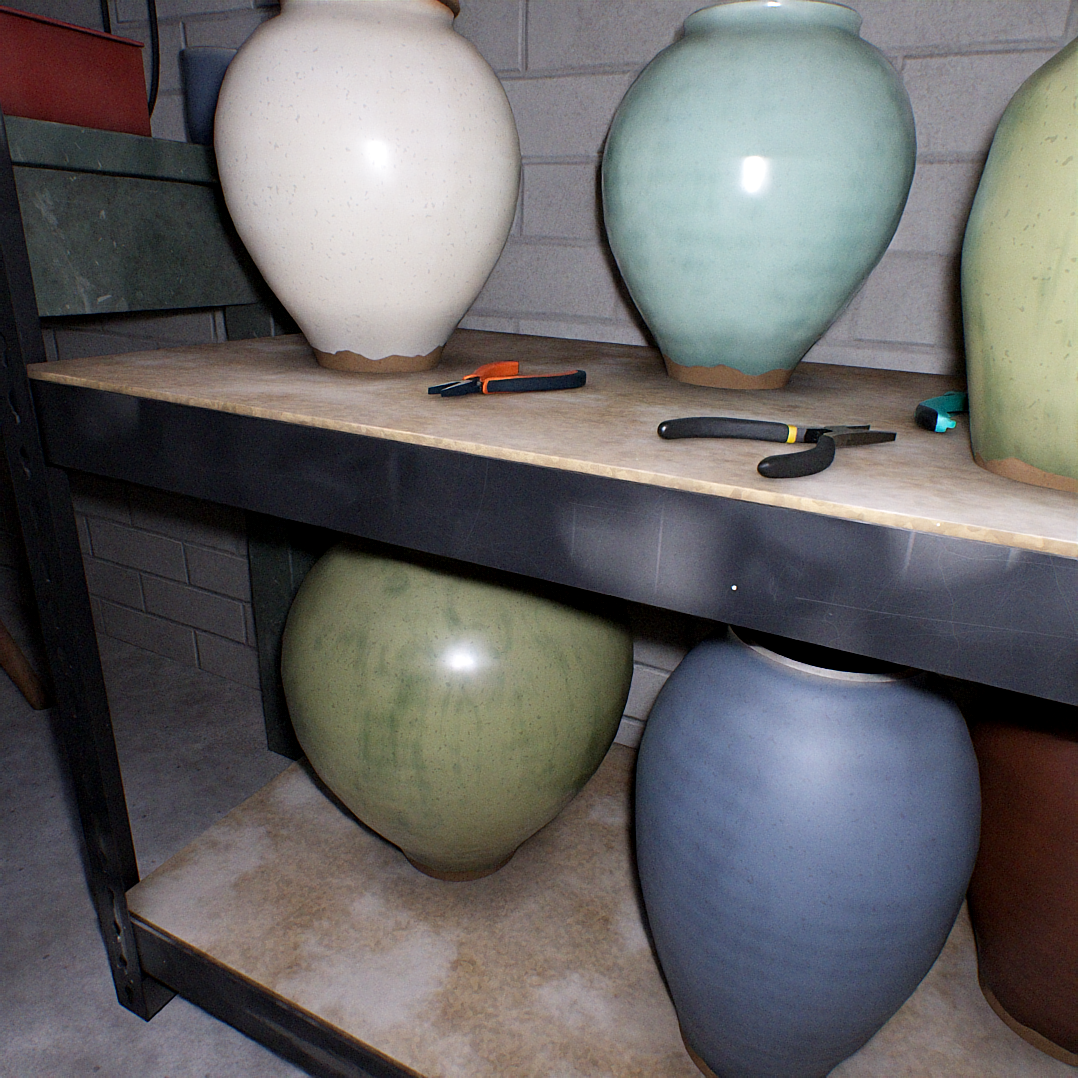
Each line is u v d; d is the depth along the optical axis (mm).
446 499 384
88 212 651
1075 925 501
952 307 651
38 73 570
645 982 623
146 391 464
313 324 535
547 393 502
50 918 801
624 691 638
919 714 424
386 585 574
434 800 572
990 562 284
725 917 439
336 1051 581
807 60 442
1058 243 298
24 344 529
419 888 704
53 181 622
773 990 442
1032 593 281
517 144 525
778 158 444
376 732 554
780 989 440
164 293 729
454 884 710
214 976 629
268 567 962
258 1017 617
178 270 738
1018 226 311
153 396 463
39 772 1012
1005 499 319
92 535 1287
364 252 482
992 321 333
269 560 958
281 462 427
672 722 473
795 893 411
